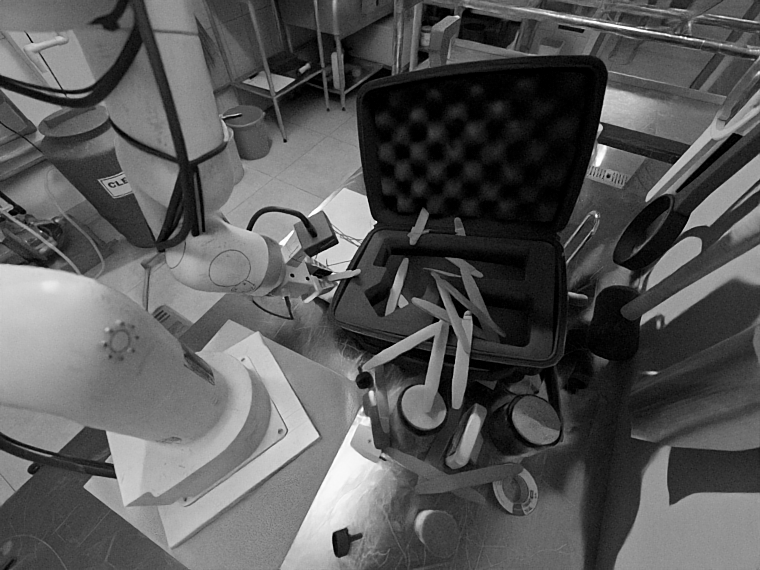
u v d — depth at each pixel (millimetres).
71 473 369
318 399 418
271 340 465
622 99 846
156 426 242
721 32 3661
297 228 377
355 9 2144
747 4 4292
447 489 352
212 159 263
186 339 468
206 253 302
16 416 1202
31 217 1393
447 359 389
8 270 169
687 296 397
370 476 371
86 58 213
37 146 1463
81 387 171
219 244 309
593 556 331
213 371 305
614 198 660
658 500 294
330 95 2693
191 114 241
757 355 199
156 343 215
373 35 2593
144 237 1624
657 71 3032
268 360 430
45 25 152
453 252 496
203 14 1843
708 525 241
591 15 2585
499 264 478
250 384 336
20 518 345
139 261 1639
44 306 155
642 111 810
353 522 346
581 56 319
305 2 2067
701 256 316
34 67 1352
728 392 214
